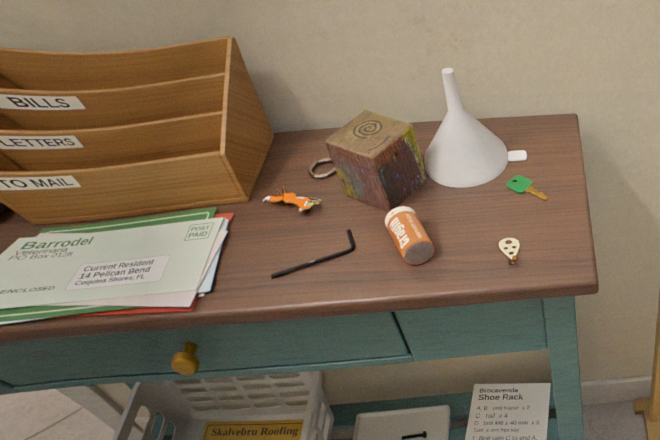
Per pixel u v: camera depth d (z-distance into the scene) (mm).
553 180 727
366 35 727
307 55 734
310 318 638
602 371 1328
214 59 682
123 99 654
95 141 644
